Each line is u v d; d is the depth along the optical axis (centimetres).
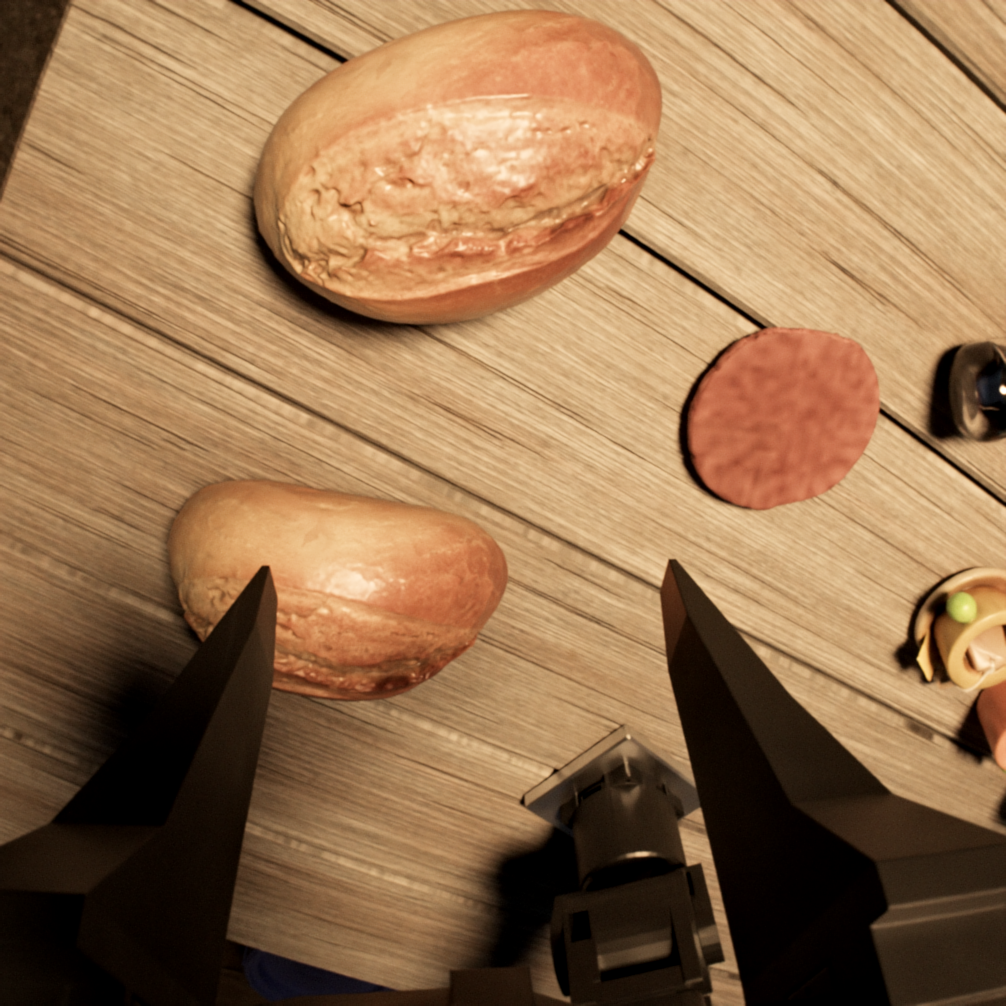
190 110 29.9
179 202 31.7
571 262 27.3
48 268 32.6
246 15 28.5
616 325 35.4
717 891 56.7
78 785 48.3
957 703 48.4
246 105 30.0
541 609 42.9
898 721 48.9
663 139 31.6
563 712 46.7
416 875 53.8
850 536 41.6
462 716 46.4
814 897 11.0
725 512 40.5
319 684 34.7
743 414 36.4
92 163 30.6
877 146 31.9
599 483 39.3
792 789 11.8
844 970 10.0
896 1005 8.8
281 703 45.4
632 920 37.5
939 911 9.4
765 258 34.2
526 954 59.5
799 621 44.3
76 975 9.1
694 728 15.0
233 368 35.6
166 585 41.0
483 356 35.8
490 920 56.9
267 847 51.7
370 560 32.8
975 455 39.6
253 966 149.4
